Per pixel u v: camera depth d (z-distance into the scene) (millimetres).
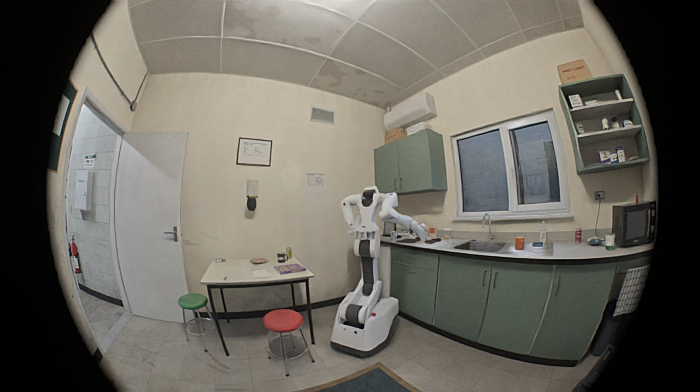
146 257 1056
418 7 1032
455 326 1240
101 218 729
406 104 2391
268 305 1839
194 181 1550
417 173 2081
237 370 844
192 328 1146
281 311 1254
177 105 1406
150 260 1081
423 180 2006
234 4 819
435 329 1468
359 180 2634
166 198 1273
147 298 954
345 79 2197
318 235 2260
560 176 969
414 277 1727
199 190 1577
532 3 455
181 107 1439
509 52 1189
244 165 1864
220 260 1520
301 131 2243
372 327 1296
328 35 1433
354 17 1215
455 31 1216
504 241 1398
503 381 549
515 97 1275
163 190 1257
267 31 1256
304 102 2283
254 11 974
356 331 1292
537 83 1017
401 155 2304
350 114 2646
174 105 1383
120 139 904
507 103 1367
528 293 786
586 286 392
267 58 1644
